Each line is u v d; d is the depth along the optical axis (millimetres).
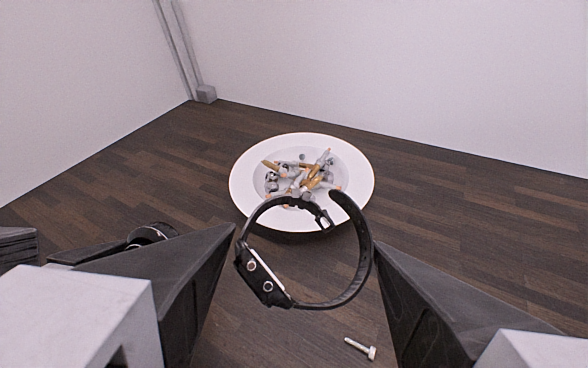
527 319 57
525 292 272
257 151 435
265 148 441
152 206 402
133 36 521
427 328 61
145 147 530
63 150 476
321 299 280
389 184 404
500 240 319
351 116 517
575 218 335
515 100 366
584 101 330
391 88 441
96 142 522
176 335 54
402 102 448
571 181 384
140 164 487
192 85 644
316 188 387
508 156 419
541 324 55
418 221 348
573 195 364
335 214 323
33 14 388
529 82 345
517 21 313
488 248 312
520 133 389
